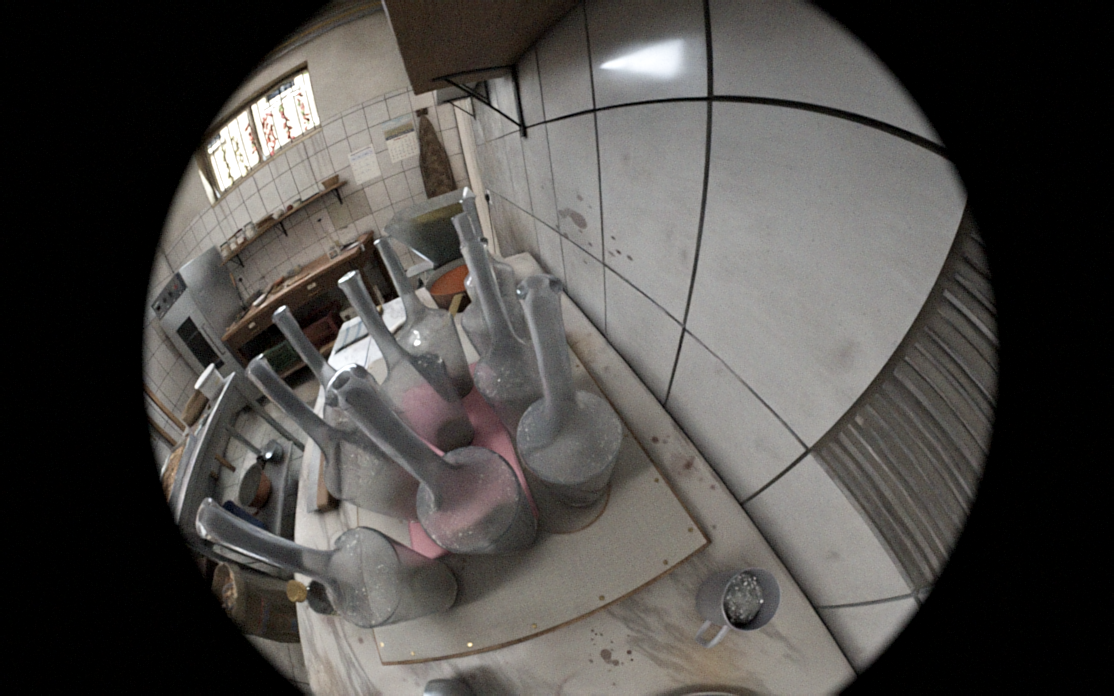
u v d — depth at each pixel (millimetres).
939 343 65
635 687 151
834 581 148
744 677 129
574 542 270
